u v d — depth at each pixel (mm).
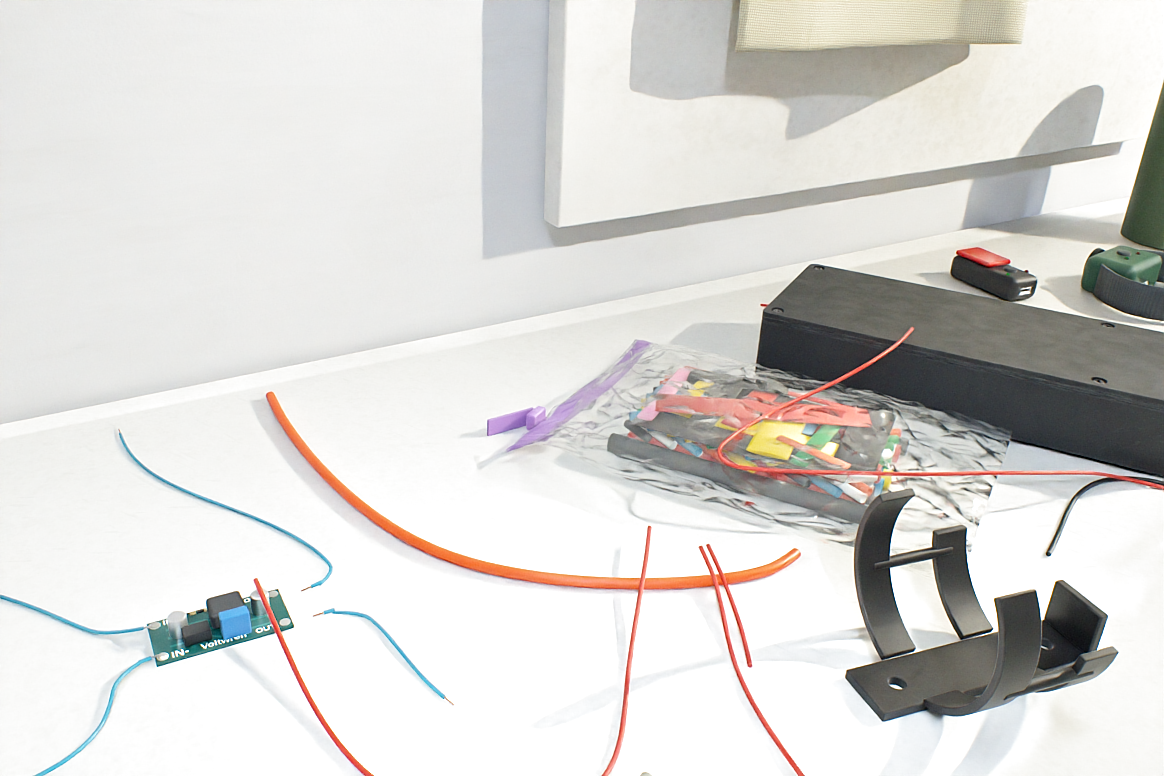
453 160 563
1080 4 773
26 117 443
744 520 435
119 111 462
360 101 521
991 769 316
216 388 524
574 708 332
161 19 457
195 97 477
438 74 538
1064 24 772
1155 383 482
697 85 606
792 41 584
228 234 511
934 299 571
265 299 535
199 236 504
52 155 454
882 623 360
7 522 411
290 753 310
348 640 356
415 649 354
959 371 505
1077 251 792
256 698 330
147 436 477
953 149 759
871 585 362
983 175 827
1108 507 456
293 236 530
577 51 553
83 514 418
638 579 387
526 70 565
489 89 558
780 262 738
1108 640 374
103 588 376
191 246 504
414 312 588
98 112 457
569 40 548
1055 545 425
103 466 452
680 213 668
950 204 819
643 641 362
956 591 373
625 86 579
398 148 542
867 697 338
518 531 420
